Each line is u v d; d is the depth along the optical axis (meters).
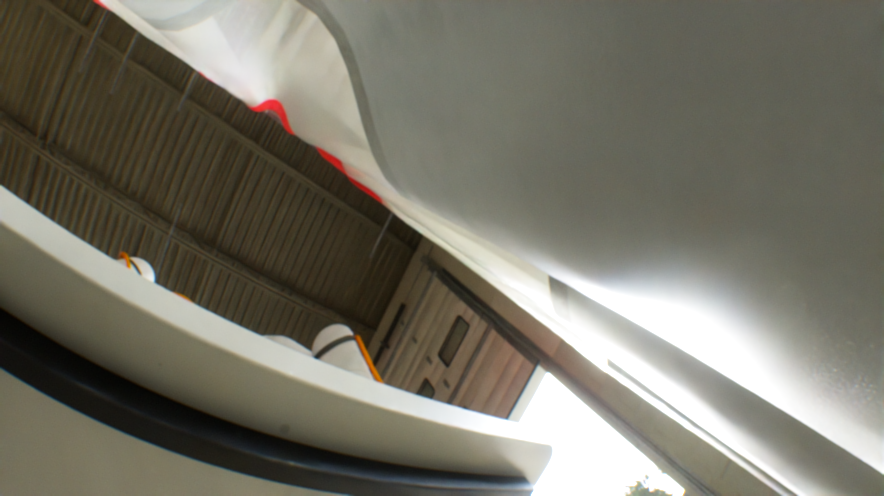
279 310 5.502
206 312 0.261
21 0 2.316
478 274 4.862
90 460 0.193
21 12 2.383
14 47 2.445
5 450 0.145
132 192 3.947
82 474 0.190
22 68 2.592
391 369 5.472
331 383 0.305
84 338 0.180
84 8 2.926
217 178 4.524
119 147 3.709
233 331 0.268
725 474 1.802
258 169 4.827
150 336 0.208
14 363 0.131
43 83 2.843
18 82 2.608
